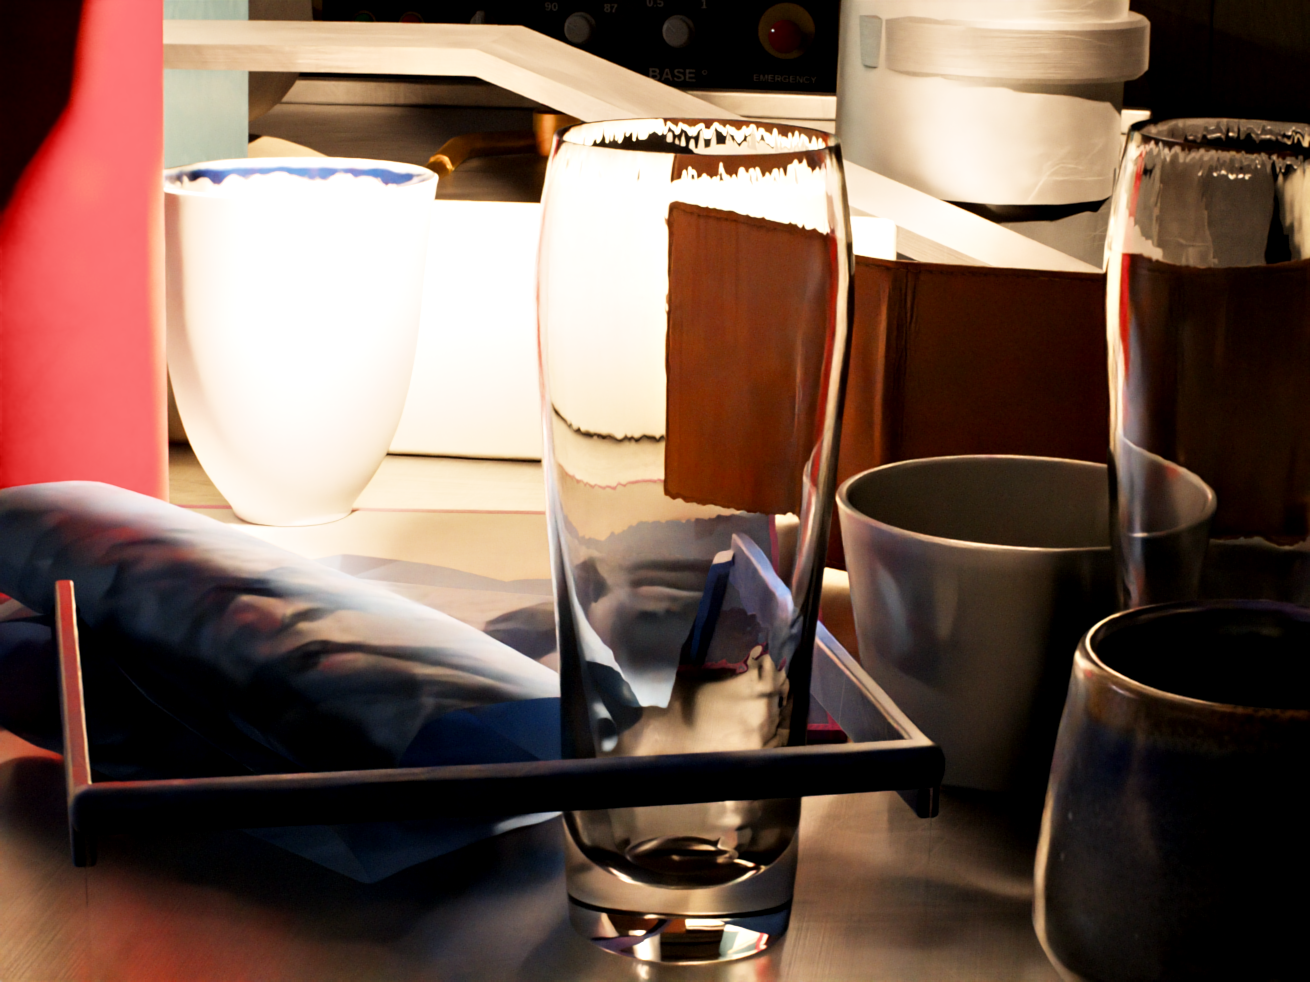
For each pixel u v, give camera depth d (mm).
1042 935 465
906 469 631
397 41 885
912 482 633
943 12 937
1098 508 634
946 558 571
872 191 901
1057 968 464
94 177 672
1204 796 435
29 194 669
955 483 638
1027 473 639
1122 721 444
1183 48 3960
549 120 1629
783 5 3420
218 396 755
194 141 1128
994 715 580
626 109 866
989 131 944
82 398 683
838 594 737
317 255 739
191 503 811
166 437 712
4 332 678
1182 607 486
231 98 1177
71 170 669
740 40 3437
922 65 943
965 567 569
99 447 688
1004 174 947
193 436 771
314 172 807
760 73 3443
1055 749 467
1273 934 435
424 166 1536
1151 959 442
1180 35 3957
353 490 779
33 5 658
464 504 817
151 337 696
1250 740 431
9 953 503
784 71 3439
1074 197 960
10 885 534
